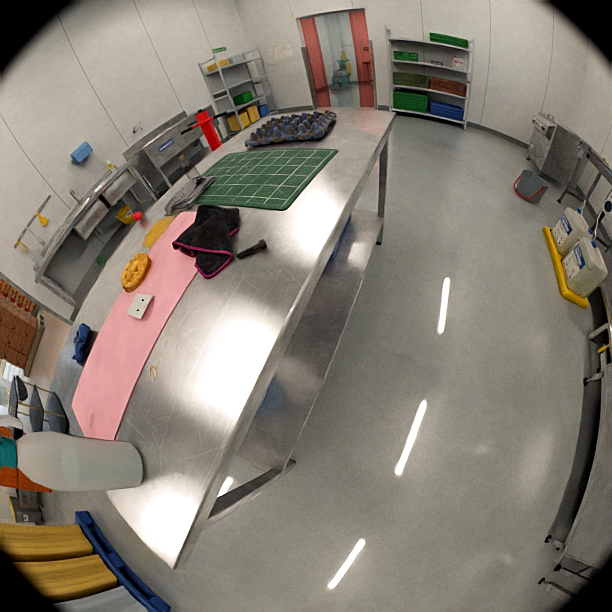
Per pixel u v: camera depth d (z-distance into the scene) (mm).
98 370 318
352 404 992
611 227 764
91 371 322
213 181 551
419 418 893
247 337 293
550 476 483
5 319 1253
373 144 503
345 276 1029
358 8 1169
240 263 360
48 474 72
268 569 608
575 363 710
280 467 698
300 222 380
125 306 381
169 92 1780
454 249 1279
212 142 1073
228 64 2021
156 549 149
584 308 807
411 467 792
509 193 1471
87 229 1478
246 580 563
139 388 286
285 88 3169
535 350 858
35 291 1208
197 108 2366
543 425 654
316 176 450
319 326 938
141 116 1667
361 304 1225
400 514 687
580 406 577
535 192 1248
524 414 731
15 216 696
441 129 2326
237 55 2019
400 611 327
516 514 466
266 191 452
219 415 249
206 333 309
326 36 3712
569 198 1330
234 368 275
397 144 2108
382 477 800
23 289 1031
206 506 202
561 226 939
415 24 1144
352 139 537
